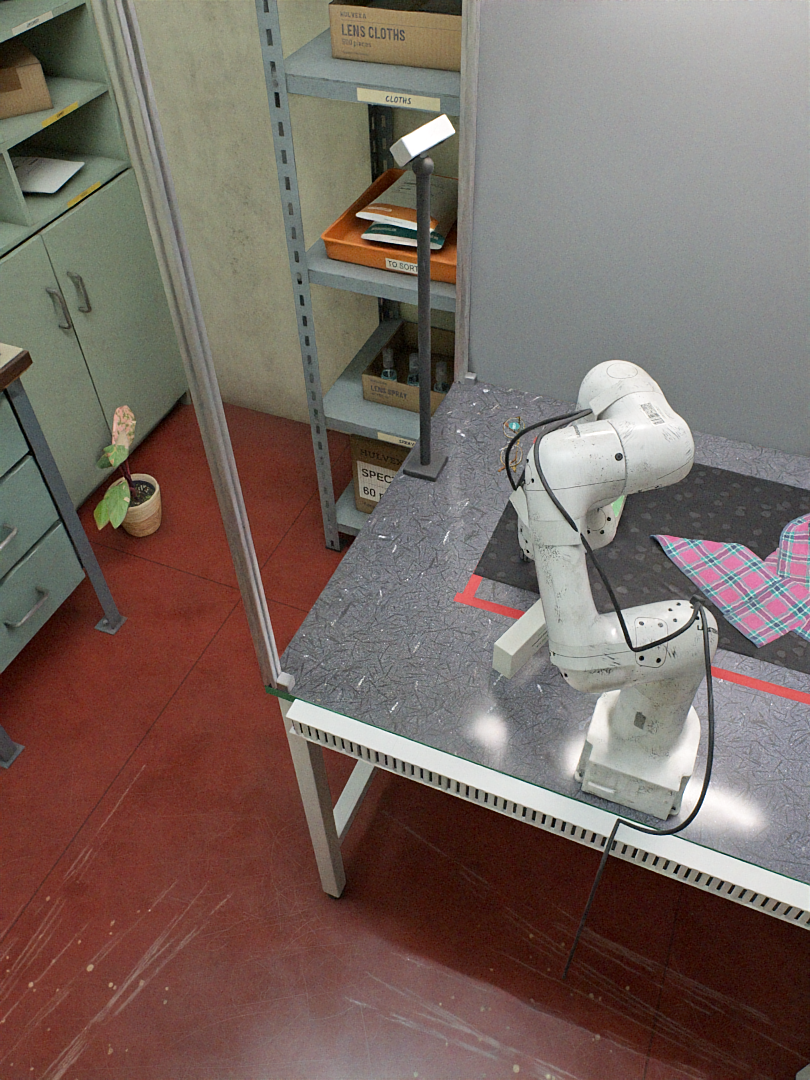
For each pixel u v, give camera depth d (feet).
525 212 4.505
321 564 7.708
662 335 4.676
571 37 3.856
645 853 3.380
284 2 6.146
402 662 3.952
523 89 4.089
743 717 3.714
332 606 4.186
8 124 6.426
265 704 6.726
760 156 3.882
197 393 2.705
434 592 4.231
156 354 8.437
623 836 3.377
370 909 5.639
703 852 3.326
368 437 7.016
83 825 6.082
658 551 4.374
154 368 8.467
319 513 8.148
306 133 6.779
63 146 7.572
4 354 5.361
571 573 2.803
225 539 7.946
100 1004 5.289
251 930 5.567
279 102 5.155
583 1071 4.985
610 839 3.336
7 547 5.845
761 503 4.590
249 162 7.162
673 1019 5.158
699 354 4.666
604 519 3.574
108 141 7.346
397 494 4.709
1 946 5.537
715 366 4.677
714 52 3.677
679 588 4.206
